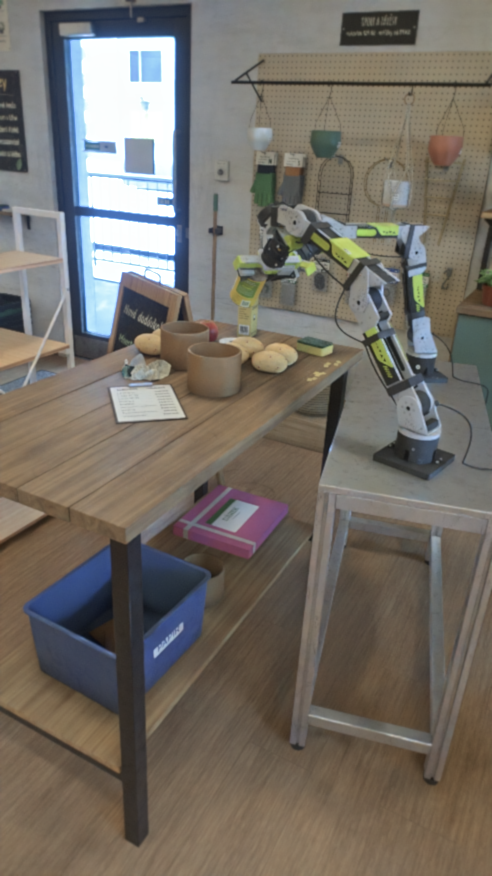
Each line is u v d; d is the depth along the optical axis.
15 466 1.184
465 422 1.703
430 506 1.307
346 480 1.374
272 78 3.159
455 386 1.961
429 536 2.432
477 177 2.886
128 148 3.777
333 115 3.085
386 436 1.595
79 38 3.651
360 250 1.441
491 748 1.732
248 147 3.366
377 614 2.207
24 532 2.553
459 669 1.462
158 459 1.238
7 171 4.201
